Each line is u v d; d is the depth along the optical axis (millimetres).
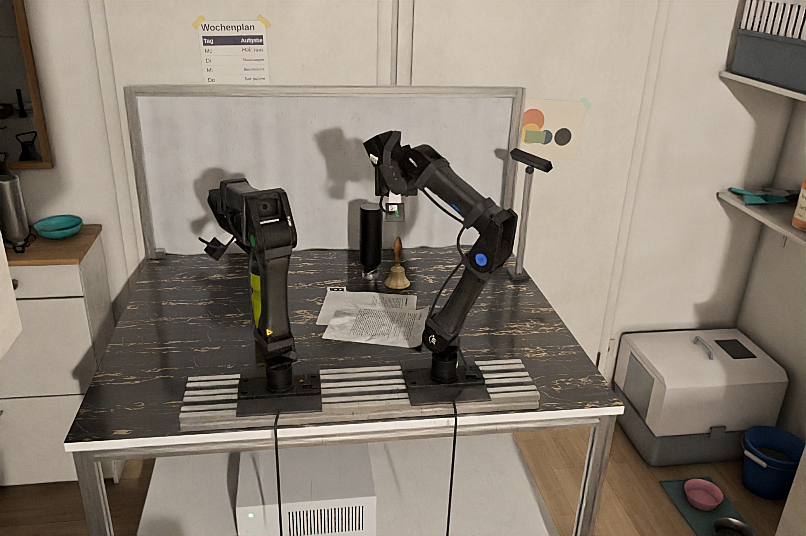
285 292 1503
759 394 2665
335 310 2061
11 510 2430
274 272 1463
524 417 1638
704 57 2511
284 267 1470
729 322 3022
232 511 2146
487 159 2427
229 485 2248
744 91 2588
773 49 2252
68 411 2394
